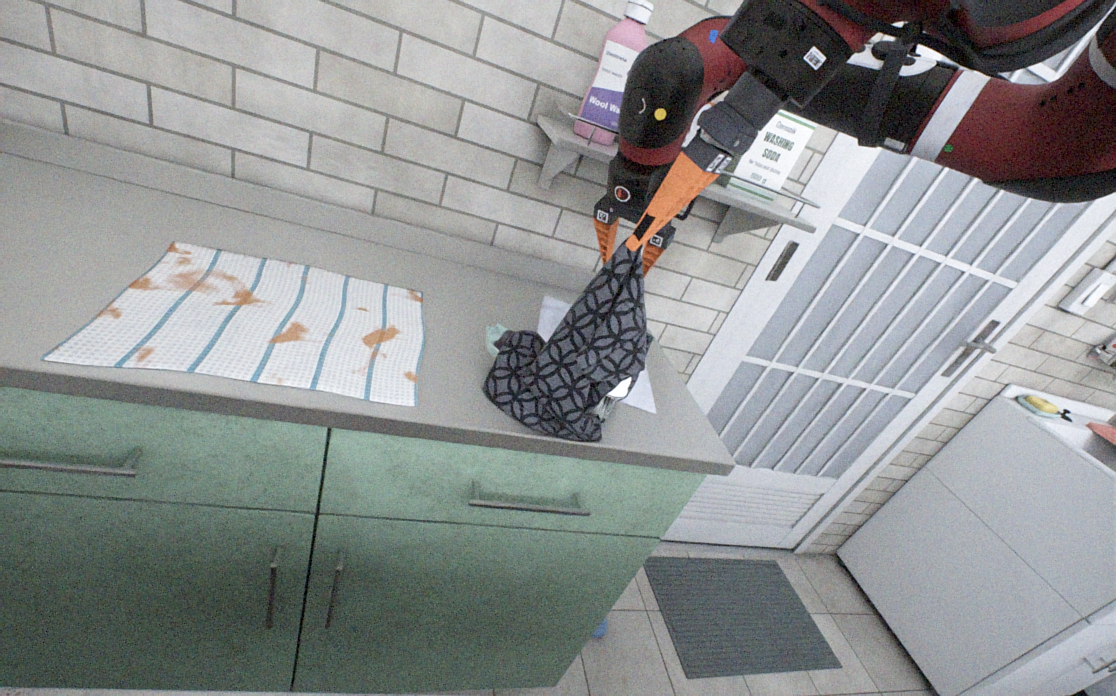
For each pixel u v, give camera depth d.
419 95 0.832
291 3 0.736
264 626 0.813
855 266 1.214
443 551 0.778
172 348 0.549
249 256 0.756
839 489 1.754
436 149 0.885
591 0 0.796
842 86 0.560
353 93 0.815
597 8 0.804
